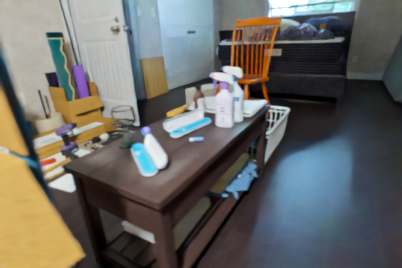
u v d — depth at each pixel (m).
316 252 0.953
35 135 2.035
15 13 2.068
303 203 1.231
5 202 0.290
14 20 2.069
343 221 1.103
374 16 3.991
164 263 0.684
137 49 3.293
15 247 0.279
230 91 1.056
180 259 0.837
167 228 0.651
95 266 0.932
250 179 1.266
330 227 1.072
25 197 0.305
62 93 2.251
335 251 0.954
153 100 3.451
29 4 2.145
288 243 0.999
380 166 1.536
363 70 4.313
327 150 1.773
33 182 0.318
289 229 1.071
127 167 0.746
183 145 0.887
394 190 1.302
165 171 0.715
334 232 1.044
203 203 1.048
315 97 3.247
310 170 1.525
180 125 1.034
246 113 1.139
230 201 1.124
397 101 2.915
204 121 1.100
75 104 2.313
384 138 1.932
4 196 0.292
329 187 1.349
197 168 0.724
